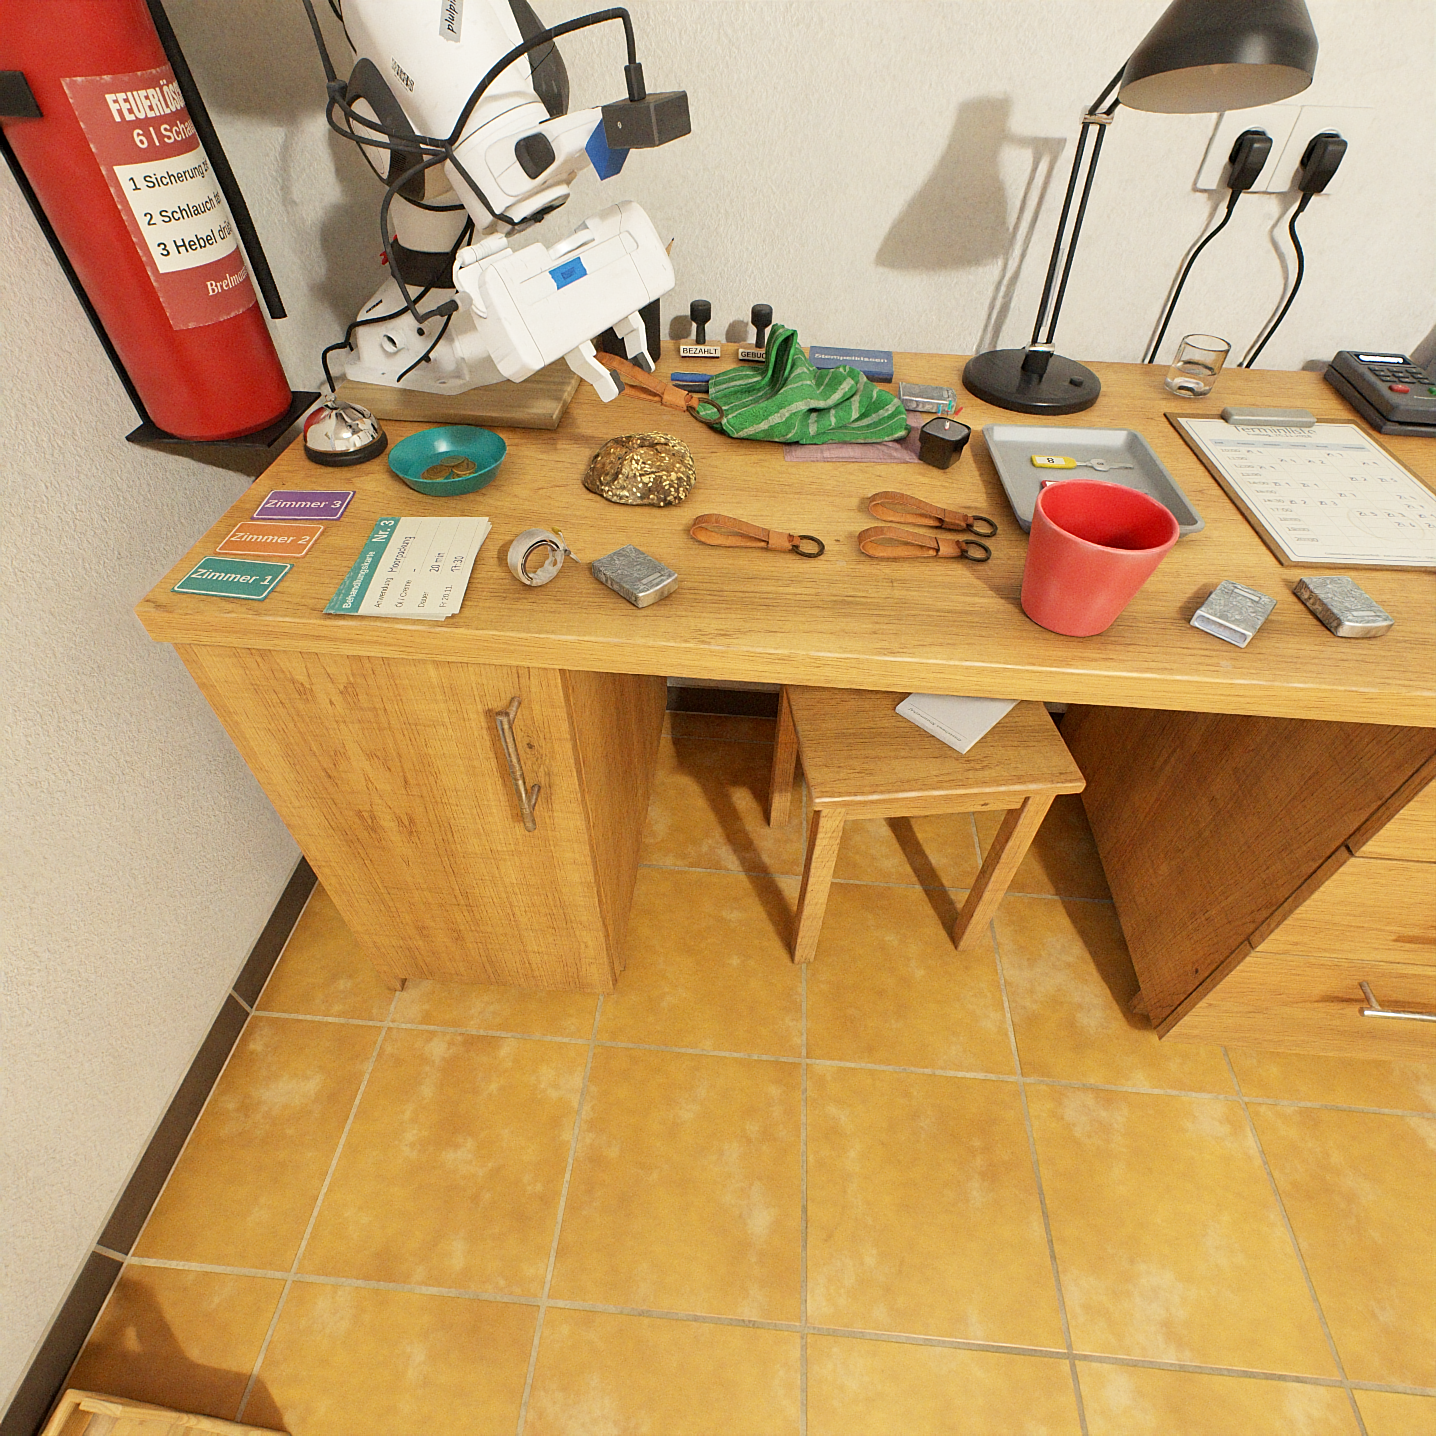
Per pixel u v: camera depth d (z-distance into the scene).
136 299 0.774
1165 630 0.672
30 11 0.626
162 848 0.996
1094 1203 1.038
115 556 0.892
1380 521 0.793
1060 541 0.604
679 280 1.066
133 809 0.944
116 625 0.900
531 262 0.580
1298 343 1.061
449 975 1.166
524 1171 1.052
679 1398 0.895
